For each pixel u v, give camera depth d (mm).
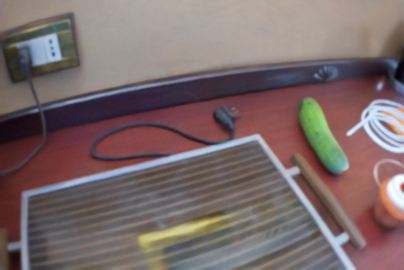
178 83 490
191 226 299
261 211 316
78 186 330
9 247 260
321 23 543
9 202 338
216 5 447
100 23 398
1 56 357
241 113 512
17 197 347
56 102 431
